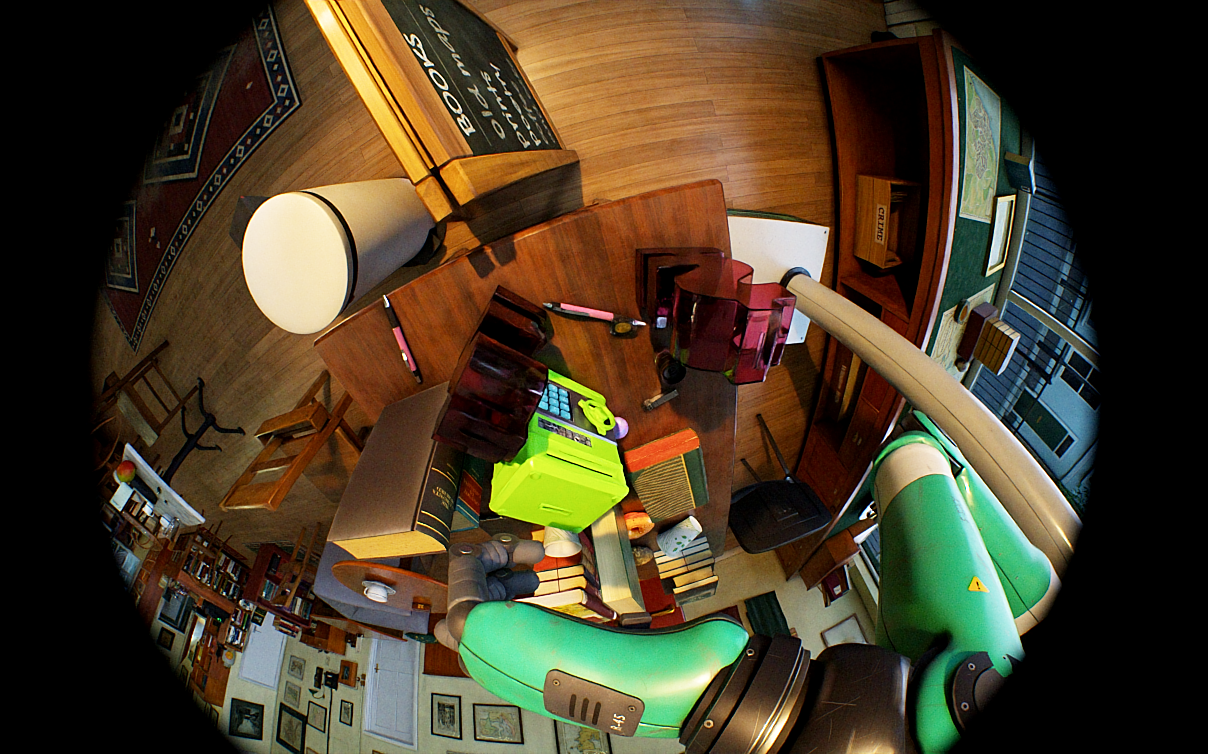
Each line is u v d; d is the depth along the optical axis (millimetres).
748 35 577
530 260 358
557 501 336
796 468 2198
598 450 376
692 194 329
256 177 593
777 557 2834
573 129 805
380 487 303
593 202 941
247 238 342
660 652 91
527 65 644
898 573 97
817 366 1578
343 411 886
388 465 330
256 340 984
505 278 366
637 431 559
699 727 62
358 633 1919
